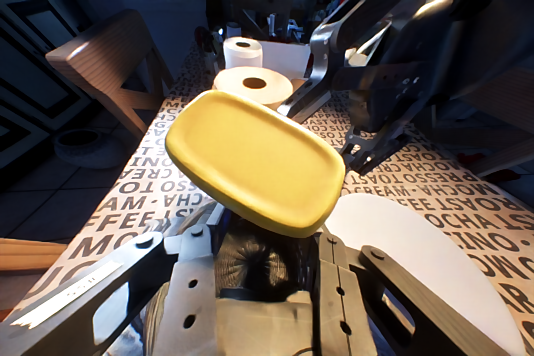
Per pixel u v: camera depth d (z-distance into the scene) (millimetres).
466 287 302
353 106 134
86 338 53
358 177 466
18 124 1241
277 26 1369
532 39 104
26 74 1313
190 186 400
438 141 678
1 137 1185
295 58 592
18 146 1231
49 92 1397
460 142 627
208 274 52
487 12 103
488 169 570
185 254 64
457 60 120
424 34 107
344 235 326
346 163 162
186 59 838
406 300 60
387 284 66
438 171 504
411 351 61
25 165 1236
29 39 1383
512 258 373
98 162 1185
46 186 1196
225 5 3609
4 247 303
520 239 399
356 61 162
